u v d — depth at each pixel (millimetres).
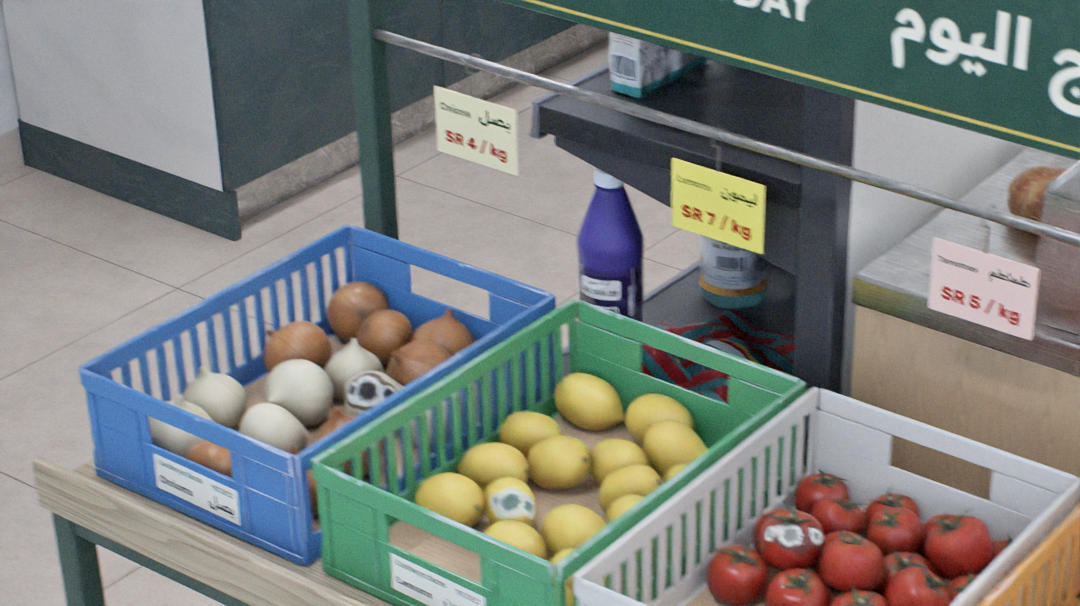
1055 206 2057
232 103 4088
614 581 1929
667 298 2720
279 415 2196
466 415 2242
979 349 2158
